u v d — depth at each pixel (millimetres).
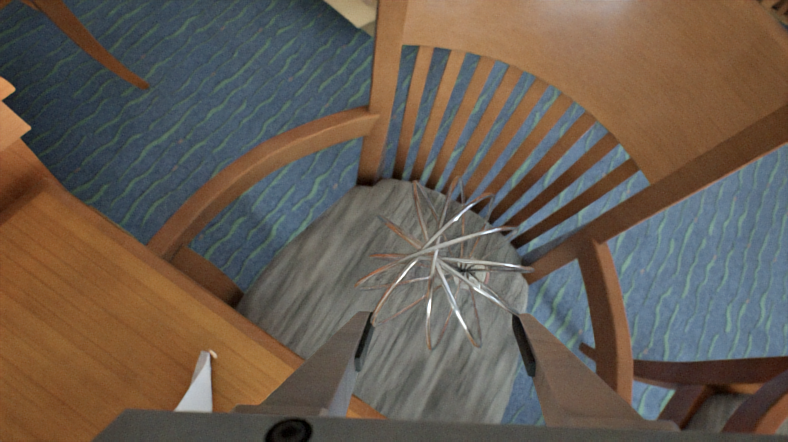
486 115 600
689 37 428
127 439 76
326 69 1394
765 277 1384
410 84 576
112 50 1294
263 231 1174
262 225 1180
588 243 592
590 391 107
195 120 1257
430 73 1456
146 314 365
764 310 1340
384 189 736
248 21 1411
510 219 738
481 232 118
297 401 106
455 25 502
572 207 614
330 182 1257
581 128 544
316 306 644
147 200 1153
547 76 521
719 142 444
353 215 707
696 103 447
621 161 1455
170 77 1293
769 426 522
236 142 1254
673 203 493
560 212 637
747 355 1277
